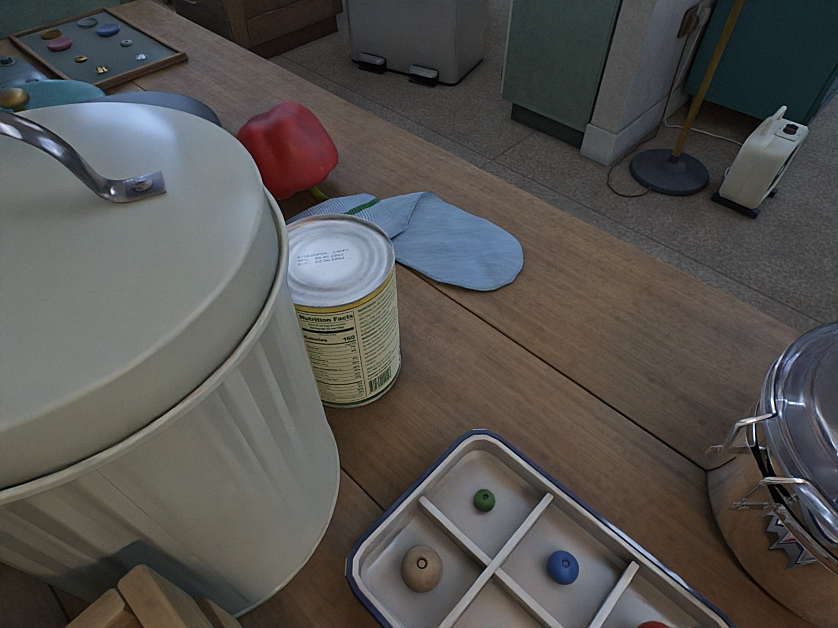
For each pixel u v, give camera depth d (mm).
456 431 333
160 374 134
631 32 1581
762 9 1715
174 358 136
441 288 413
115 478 147
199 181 172
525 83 1944
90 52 688
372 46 2341
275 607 269
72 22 753
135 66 660
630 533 291
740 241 1622
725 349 372
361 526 295
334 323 278
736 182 1637
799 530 233
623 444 325
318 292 277
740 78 1869
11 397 120
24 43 708
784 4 1669
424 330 386
